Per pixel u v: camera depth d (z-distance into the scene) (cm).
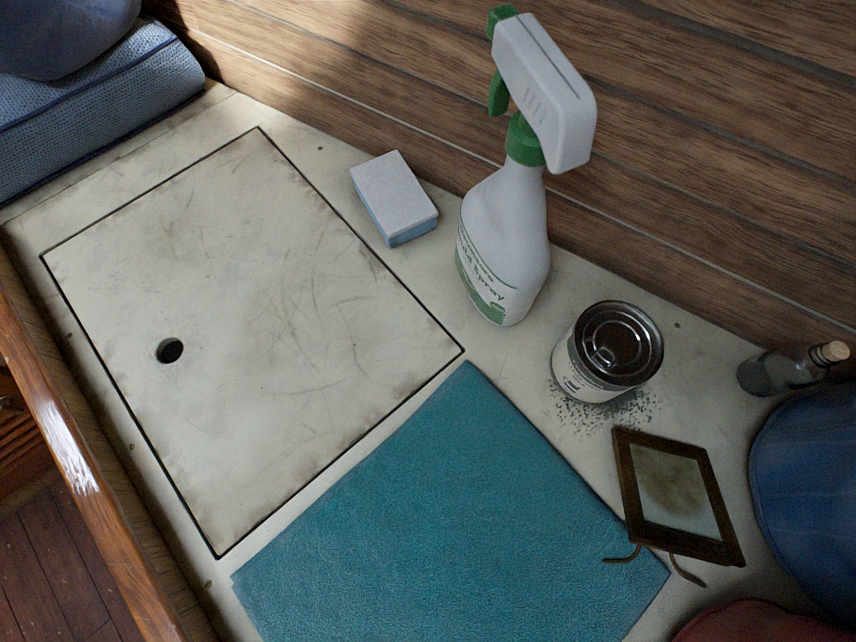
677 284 46.7
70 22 43.9
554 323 46.3
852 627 33.6
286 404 43.0
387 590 36.3
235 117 57.1
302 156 54.6
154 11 57.4
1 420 67.7
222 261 49.0
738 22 29.3
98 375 44.0
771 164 34.5
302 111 56.9
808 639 26.1
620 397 43.3
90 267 48.7
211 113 57.3
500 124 44.2
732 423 42.4
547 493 39.0
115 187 52.8
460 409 41.8
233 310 46.8
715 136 35.4
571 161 24.8
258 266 48.8
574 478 39.4
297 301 47.2
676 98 34.5
